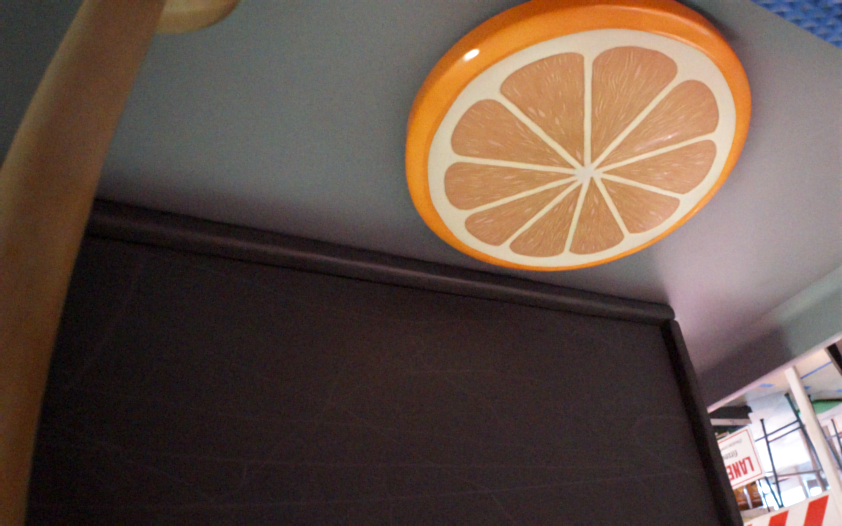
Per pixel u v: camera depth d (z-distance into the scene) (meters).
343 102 0.100
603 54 0.098
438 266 0.148
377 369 0.127
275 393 0.109
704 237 0.173
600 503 0.146
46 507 0.074
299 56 0.090
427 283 0.146
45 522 0.073
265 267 0.122
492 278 0.158
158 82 0.086
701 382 0.264
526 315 0.165
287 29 0.086
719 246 0.180
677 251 0.176
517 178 0.120
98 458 0.083
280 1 0.081
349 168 0.114
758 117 0.133
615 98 0.108
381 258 0.138
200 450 0.095
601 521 0.143
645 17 0.094
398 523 0.111
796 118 0.137
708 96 0.113
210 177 0.105
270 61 0.089
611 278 0.180
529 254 0.145
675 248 0.174
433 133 0.103
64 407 0.083
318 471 0.107
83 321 0.092
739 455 2.172
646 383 0.182
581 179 0.125
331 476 0.108
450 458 0.126
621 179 0.128
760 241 0.184
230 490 0.095
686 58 0.103
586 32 0.093
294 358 0.116
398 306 0.139
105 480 0.082
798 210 0.173
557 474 0.142
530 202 0.127
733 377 0.251
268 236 0.121
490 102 0.101
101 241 0.101
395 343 0.133
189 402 0.098
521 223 0.133
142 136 0.093
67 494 0.077
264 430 0.104
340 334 0.125
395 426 0.122
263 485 0.099
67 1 0.069
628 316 0.192
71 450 0.081
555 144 0.114
